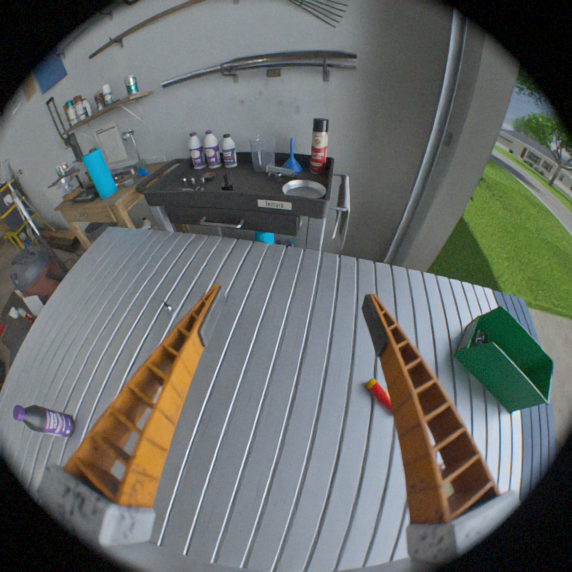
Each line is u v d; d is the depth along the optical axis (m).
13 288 1.531
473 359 0.357
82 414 0.323
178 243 0.685
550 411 0.230
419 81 0.510
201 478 0.280
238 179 0.819
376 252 1.331
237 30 0.490
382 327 0.080
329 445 0.324
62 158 1.131
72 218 0.988
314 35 0.479
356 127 0.777
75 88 0.635
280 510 0.246
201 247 0.679
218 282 0.573
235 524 0.224
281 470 0.297
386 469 0.280
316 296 0.538
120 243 0.711
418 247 0.891
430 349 0.429
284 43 0.529
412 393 0.052
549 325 1.060
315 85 0.667
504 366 0.281
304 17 0.416
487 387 0.337
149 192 0.698
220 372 0.421
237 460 0.309
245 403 0.380
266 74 0.660
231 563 0.164
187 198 0.688
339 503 0.248
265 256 0.647
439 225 0.764
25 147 0.979
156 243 0.693
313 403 0.378
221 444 0.336
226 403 0.380
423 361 0.062
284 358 0.440
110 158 1.127
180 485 0.273
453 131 0.496
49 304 0.525
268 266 0.605
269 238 1.198
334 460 0.305
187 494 0.256
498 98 0.285
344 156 0.909
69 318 0.492
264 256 0.647
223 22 0.456
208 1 0.358
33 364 0.374
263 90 0.726
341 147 0.876
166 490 0.254
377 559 0.152
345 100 0.690
